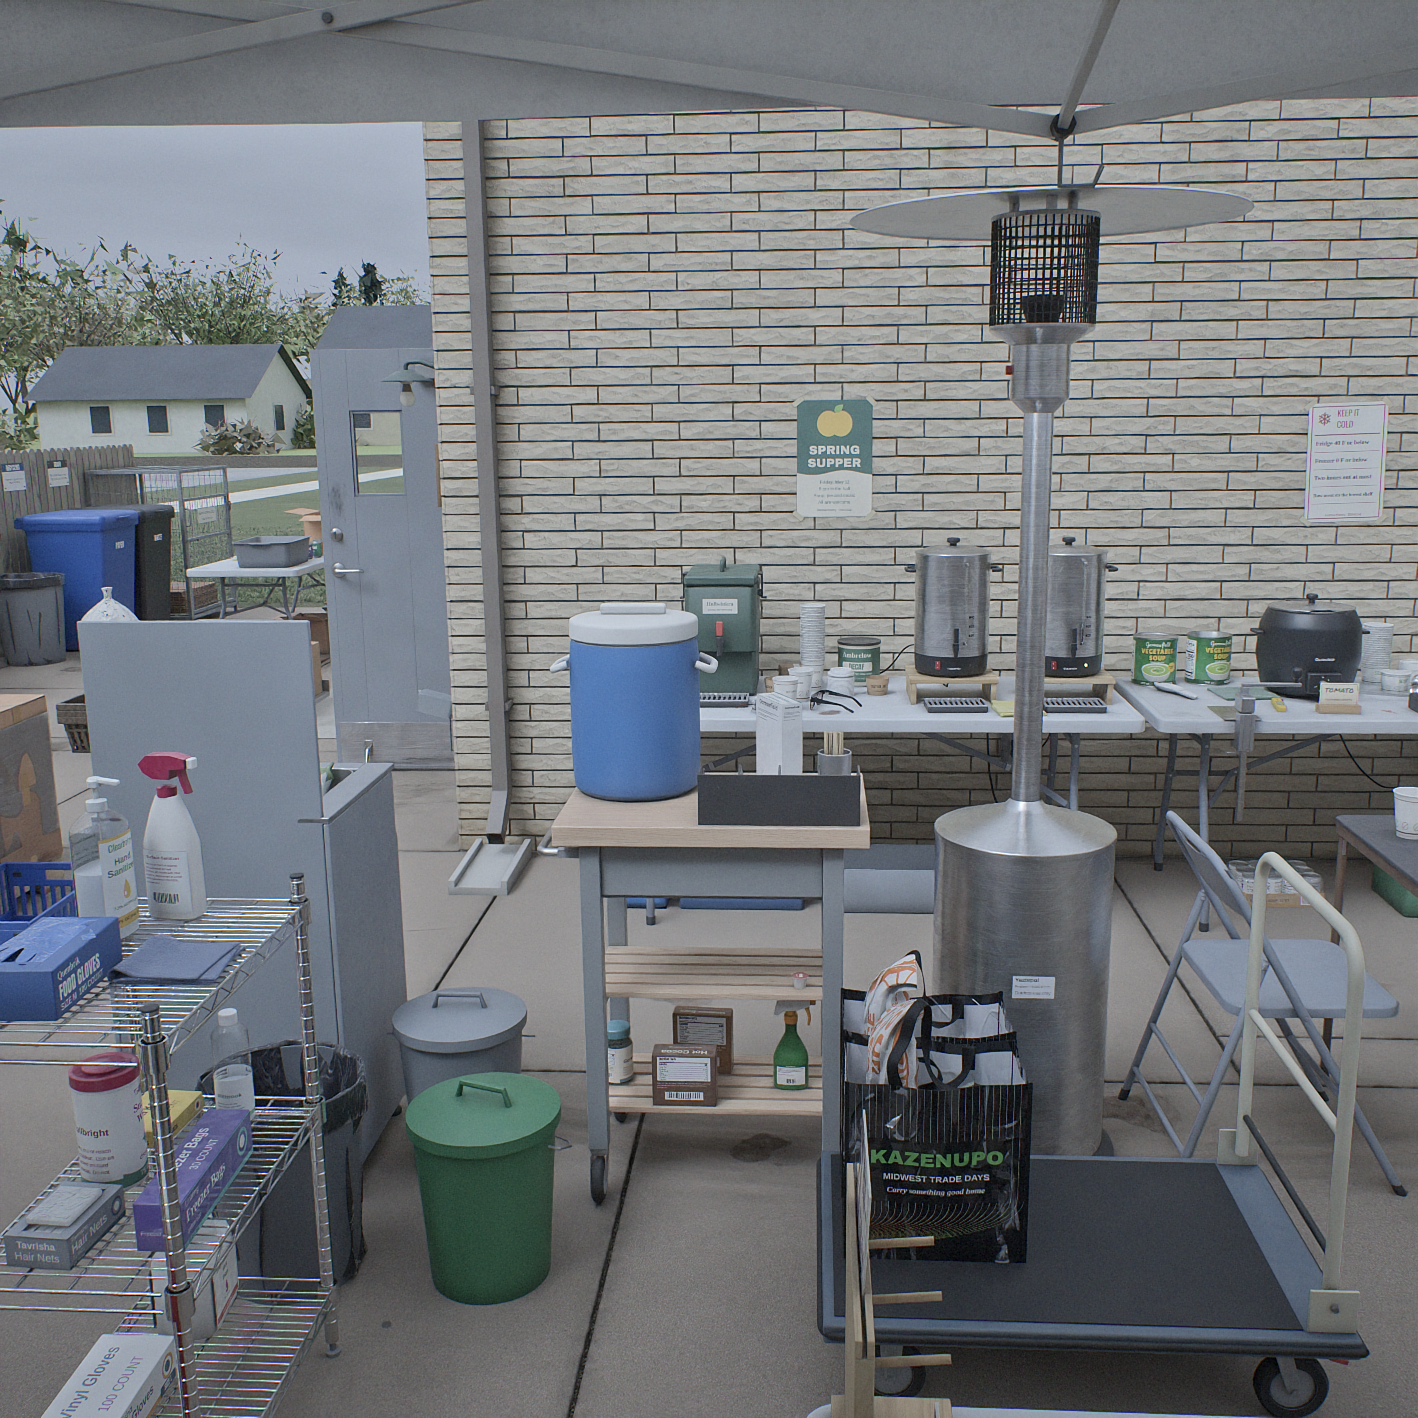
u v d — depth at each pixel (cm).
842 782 293.6
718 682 500.1
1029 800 315.8
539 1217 282.8
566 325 526.3
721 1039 336.2
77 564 1049.1
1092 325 291.6
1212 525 526.3
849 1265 126.8
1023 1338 239.4
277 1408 235.1
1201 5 143.2
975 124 143.7
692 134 510.5
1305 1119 349.9
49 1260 205.8
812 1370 260.7
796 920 490.0
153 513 1116.3
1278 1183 321.4
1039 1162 292.3
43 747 522.5
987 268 512.7
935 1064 263.3
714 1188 322.0
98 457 1191.0
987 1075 272.2
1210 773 504.9
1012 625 538.8
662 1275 289.8
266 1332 273.3
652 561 542.5
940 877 318.3
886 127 504.8
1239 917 488.0
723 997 315.7
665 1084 321.8
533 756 561.6
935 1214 257.1
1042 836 306.6
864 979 438.8
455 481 541.0
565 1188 322.7
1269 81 139.8
